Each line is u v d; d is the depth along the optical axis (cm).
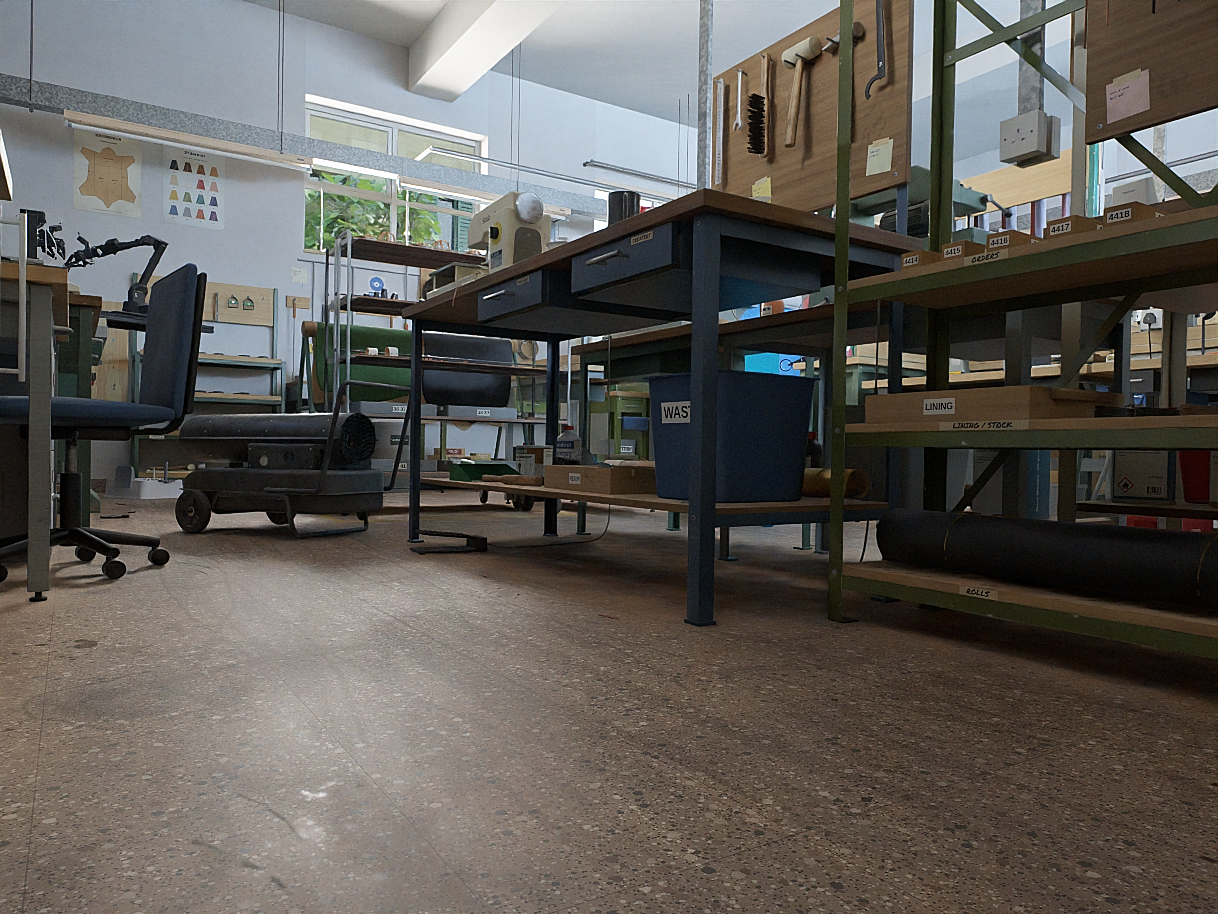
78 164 593.5
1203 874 71.7
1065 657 149.5
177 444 630.9
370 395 478.2
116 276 607.6
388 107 712.5
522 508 491.0
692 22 671.2
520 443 785.5
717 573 247.3
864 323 229.1
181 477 600.4
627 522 422.1
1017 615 144.4
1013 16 648.2
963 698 122.9
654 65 746.8
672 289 200.3
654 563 267.3
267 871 69.5
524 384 536.5
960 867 72.2
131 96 610.6
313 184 697.7
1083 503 179.6
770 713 114.3
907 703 120.0
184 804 82.2
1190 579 124.6
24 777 88.2
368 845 74.4
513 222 284.9
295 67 671.4
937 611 192.1
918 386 438.1
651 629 167.3
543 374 482.9
